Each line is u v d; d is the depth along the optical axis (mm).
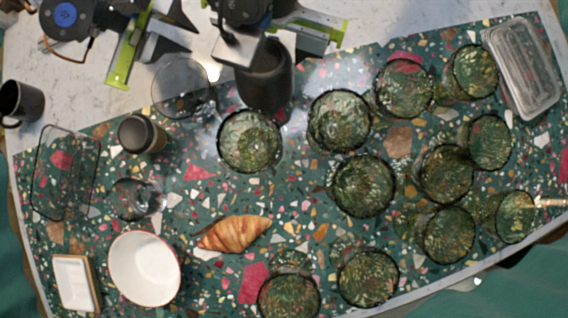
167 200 592
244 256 576
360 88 610
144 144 500
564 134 586
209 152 602
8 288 497
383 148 595
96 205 593
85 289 548
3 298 462
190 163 600
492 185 579
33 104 582
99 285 571
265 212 586
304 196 588
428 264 563
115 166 603
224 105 613
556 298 343
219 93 616
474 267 560
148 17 398
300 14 381
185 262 576
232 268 573
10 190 1378
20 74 641
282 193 589
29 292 550
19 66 644
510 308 415
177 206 590
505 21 623
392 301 558
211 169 598
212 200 591
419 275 561
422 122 599
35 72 639
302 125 604
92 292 534
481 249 562
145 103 620
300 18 381
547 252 501
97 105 623
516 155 585
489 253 560
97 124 615
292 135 602
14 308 478
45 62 641
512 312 401
